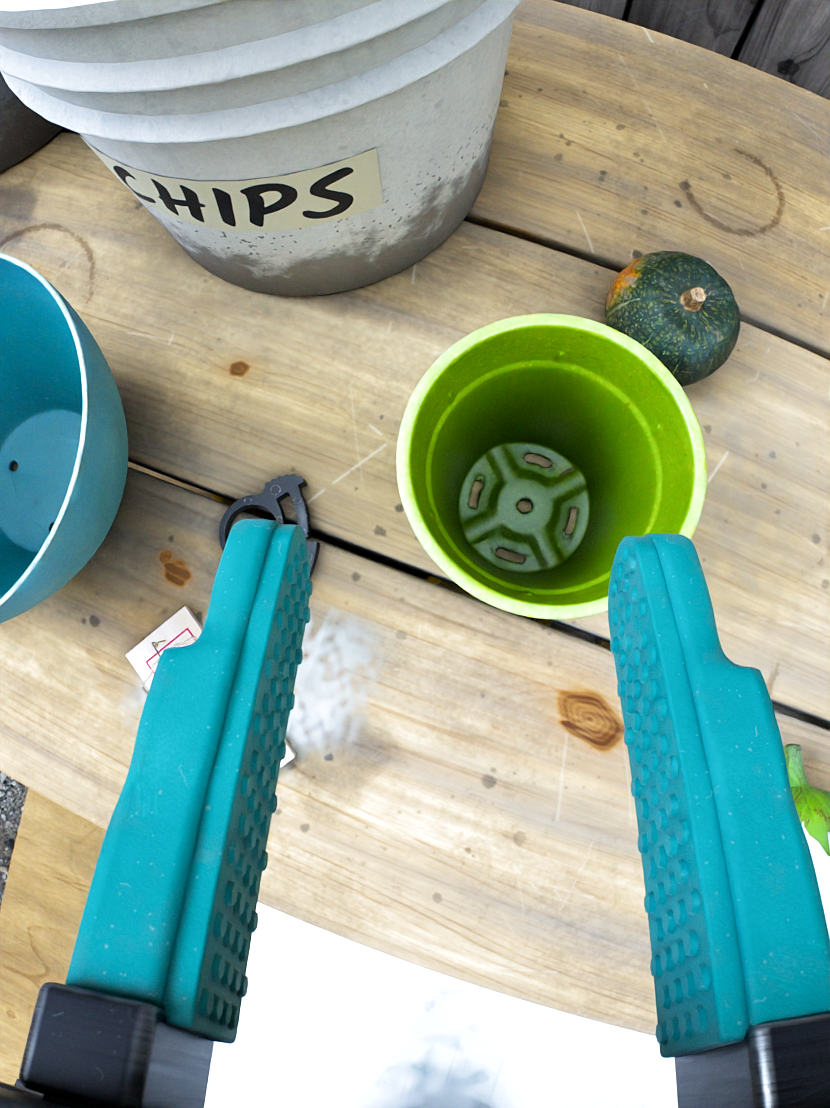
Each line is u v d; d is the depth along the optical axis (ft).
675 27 1.429
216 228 0.989
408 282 1.246
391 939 1.131
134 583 1.226
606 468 1.073
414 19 0.589
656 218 1.227
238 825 0.246
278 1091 1.513
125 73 0.588
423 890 1.137
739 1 1.263
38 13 0.482
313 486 1.220
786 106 1.236
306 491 1.220
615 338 0.840
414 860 1.143
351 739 1.172
